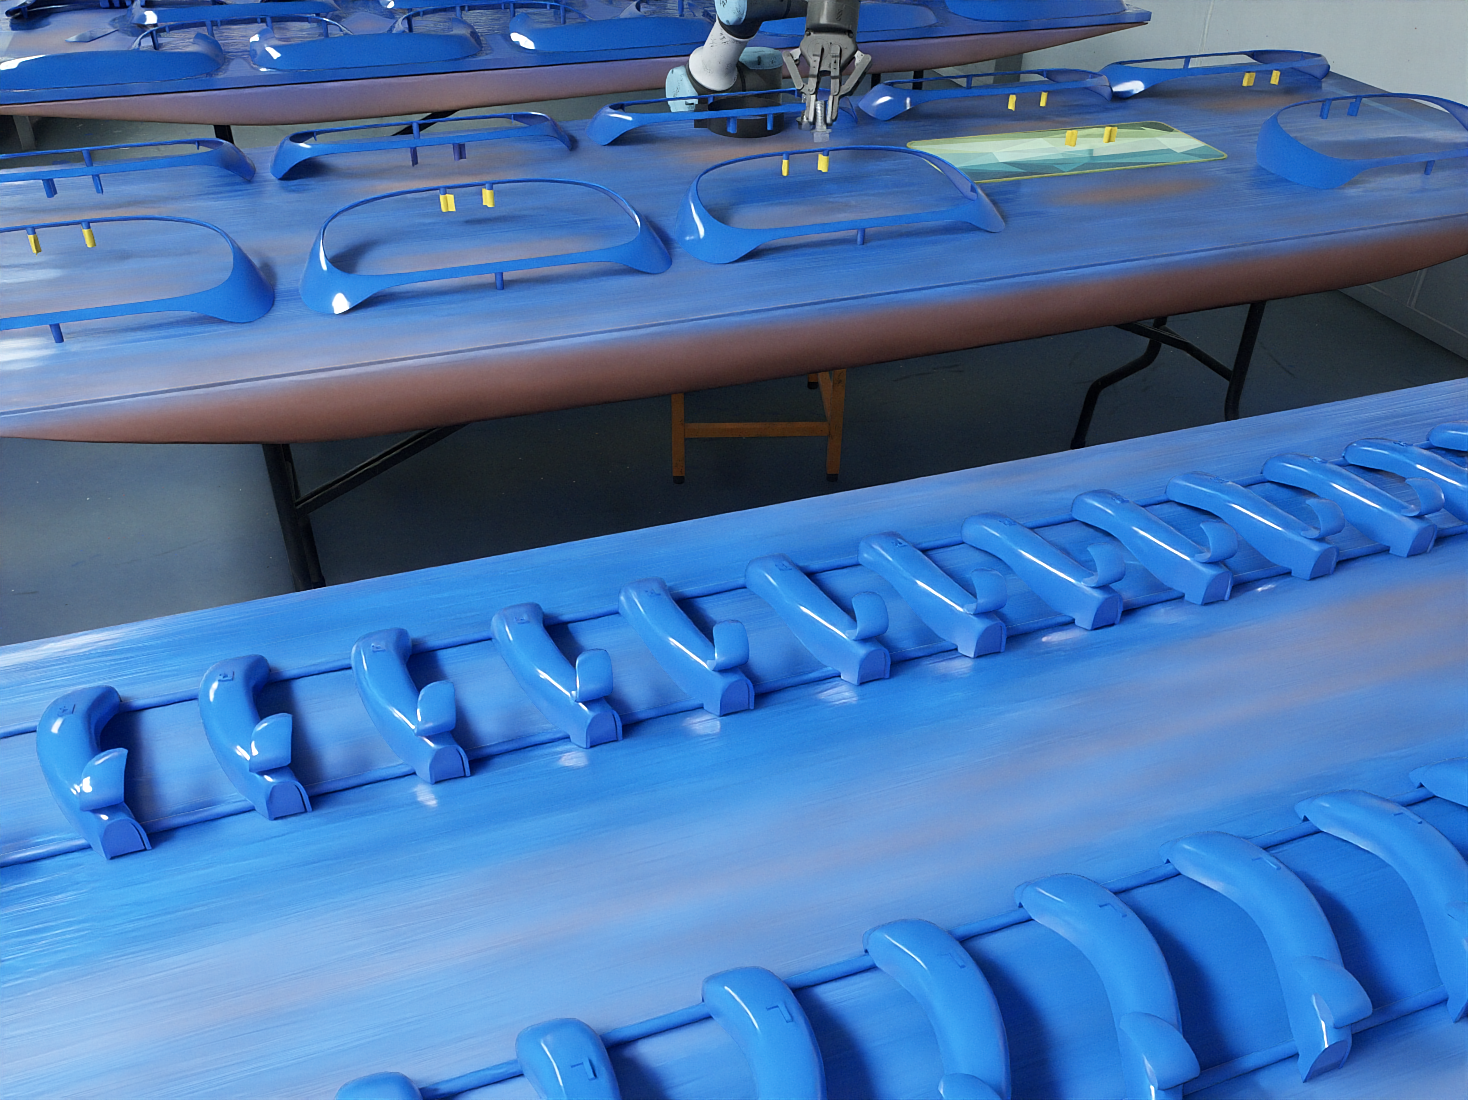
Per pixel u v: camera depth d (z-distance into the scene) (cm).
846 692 91.1
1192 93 226.5
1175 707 90.3
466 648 94.6
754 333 147.5
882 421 280.4
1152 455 119.8
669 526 108.6
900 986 70.7
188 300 138.8
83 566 230.8
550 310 145.2
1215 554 97.3
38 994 69.4
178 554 234.4
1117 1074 66.4
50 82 218.4
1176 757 86.1
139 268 153.6
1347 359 309.7
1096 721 89.0
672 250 160.9
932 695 91.0
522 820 80.5
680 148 195.8
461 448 267.9
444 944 72.6
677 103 226.4
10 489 252.0
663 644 89.5
